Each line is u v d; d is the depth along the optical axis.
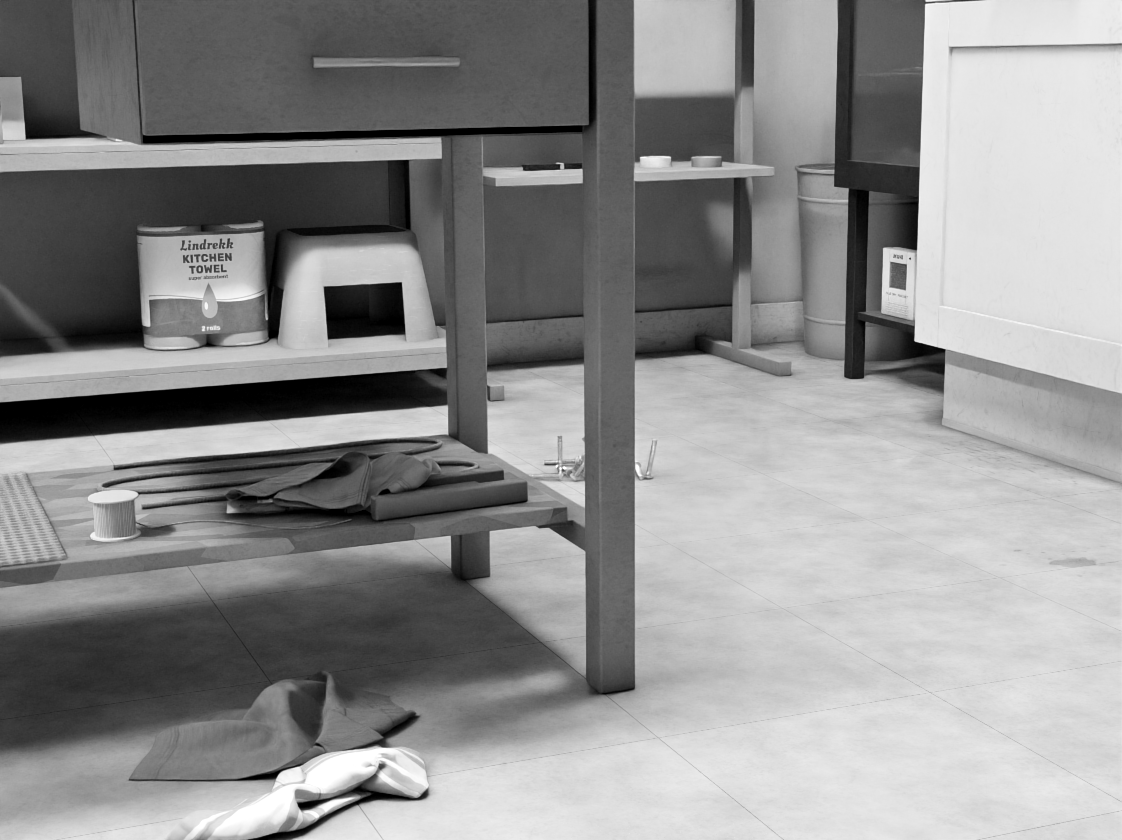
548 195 3.717
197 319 3.207
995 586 2.148
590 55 1.680
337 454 2.079
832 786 1.566
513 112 1.649
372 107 1.597
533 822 1.498
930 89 2.921
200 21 1.526
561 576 2.205
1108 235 2.555
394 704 1.768
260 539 1.714
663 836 1.469
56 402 3.363
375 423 3.141
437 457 2.059
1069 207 2.630
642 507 2.539
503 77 1.639
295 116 1.572
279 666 1.889
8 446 2.983
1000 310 2.808
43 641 1.979
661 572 2.218
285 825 1.468
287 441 3.000
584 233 1.731
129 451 2.935
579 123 1.676
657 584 2.168
